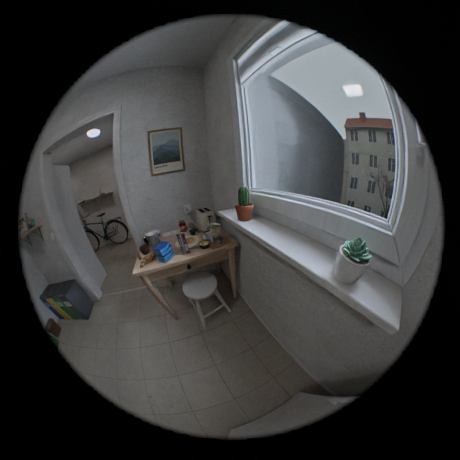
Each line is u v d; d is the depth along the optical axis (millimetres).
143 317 857
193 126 892
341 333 231
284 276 537
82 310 495
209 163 1102
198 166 1078
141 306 980
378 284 127
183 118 813
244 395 283
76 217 833
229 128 622
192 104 777
